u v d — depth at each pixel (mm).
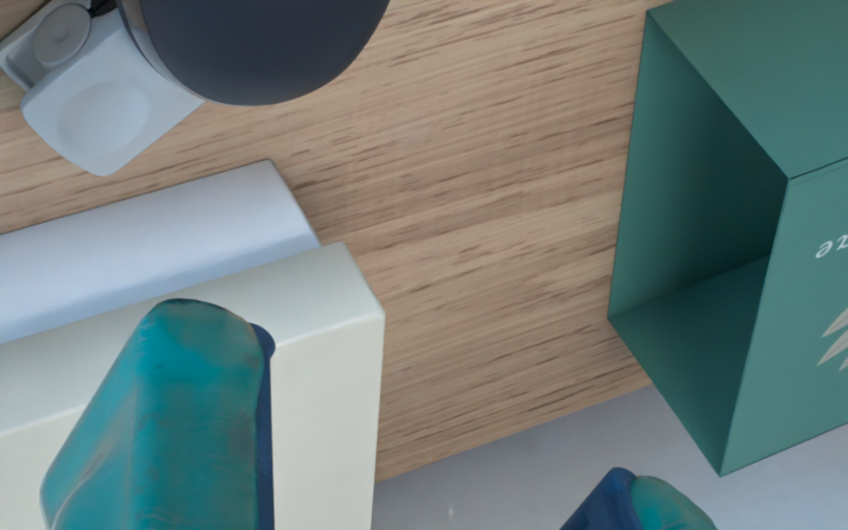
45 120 361
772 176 544
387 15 418
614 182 509
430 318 517
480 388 557
